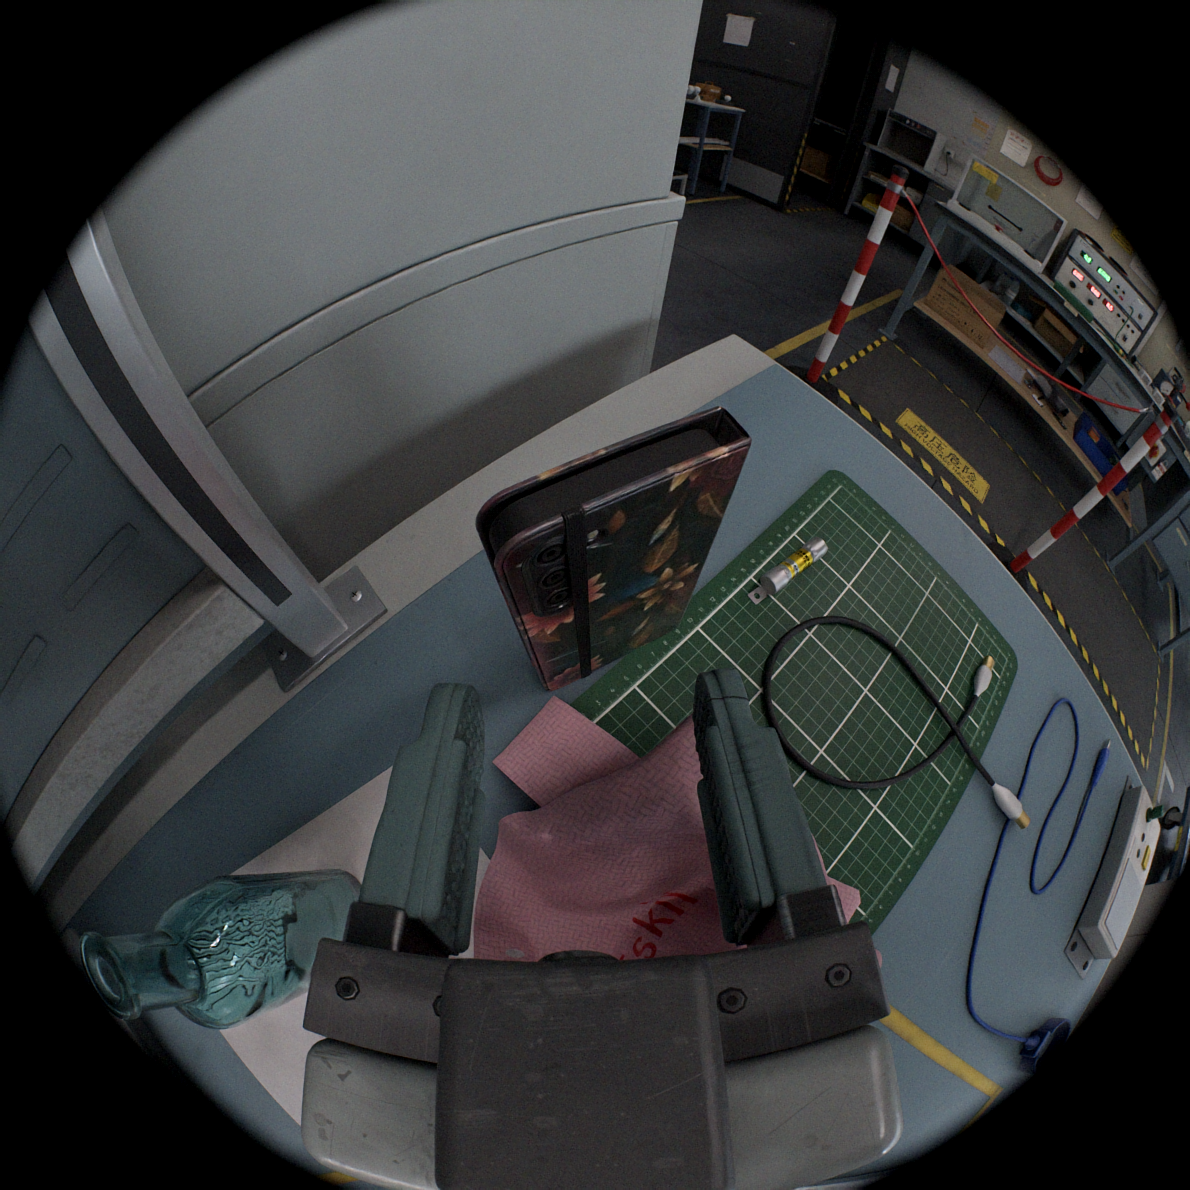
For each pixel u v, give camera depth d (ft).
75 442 0.279
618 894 0.591
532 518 0.410
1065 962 0.571
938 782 0.803
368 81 0.373
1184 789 3.070
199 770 0.717
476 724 0.453
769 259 6.851
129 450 0.318
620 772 0.550
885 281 7.343
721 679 0.425
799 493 1.091
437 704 0.412
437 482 1.381
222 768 0.720
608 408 1.170
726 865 0.343
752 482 1.091
